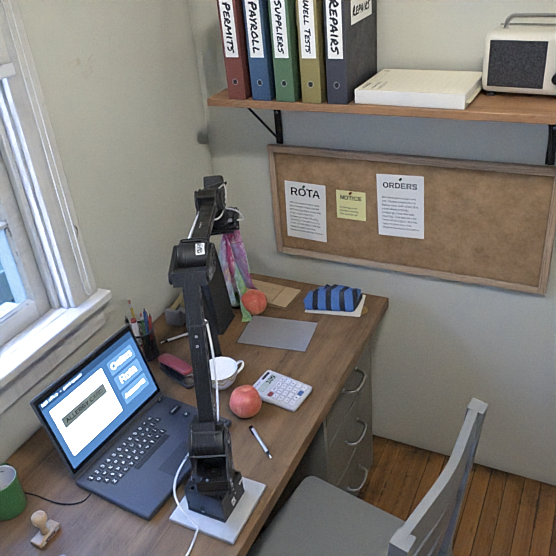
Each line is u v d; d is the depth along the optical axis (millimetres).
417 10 1677
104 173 1751
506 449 2278
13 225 1561
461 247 1945
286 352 1856
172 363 1770
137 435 1592
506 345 2063
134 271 1939
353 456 2165
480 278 1961
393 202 1972
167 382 1789
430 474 2351
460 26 1648
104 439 1552
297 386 1699
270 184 2169
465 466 1395
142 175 1900
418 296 2123
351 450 2130
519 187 1772
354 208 2046
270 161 2094
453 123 1782
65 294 1688
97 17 1635
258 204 2234
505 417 2209
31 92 1460
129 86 1786
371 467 2405
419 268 2045
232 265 1979
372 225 2049
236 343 1917
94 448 1527
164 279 2088
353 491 2151
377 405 2458
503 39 1488
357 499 1736
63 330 1626
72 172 1642
